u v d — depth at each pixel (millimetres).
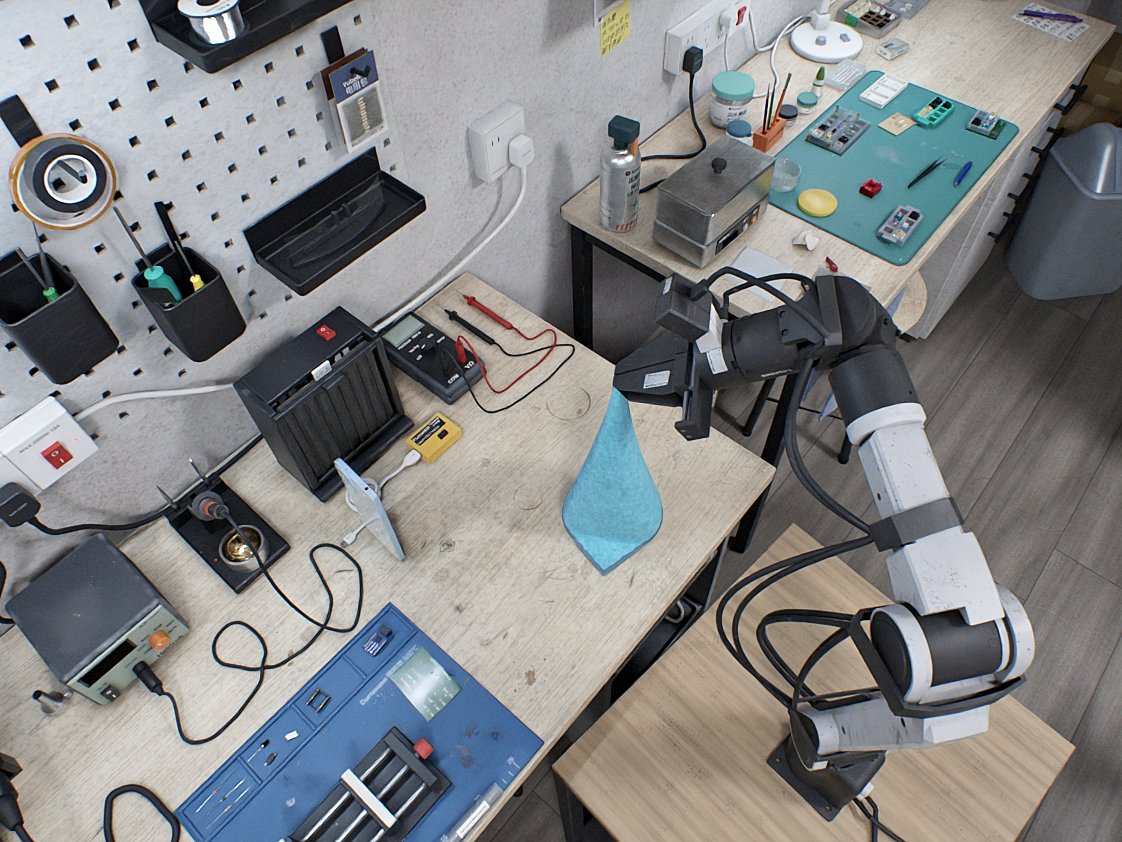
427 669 911
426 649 926
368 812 788
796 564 631
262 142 868
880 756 825
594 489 897
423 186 1134
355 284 1132
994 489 1895
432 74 1034
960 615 552
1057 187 2041
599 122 1391
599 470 867
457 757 856
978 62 1652
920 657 537
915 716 568
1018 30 1723
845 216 1374
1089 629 1689
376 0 908
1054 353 2134
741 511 1026
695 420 677
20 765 861
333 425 1006
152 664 925
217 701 899
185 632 933
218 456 1101
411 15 958
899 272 1297
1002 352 2140
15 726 886
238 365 1041
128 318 854
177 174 810
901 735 614
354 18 898
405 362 1144
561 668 913
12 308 744
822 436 1996
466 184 1204
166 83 751
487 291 1266
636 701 949
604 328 1856
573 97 1295
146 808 834
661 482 1053
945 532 564
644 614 948
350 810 819
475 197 1237
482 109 1143
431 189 1150
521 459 1080
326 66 879
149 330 907
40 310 695
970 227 1822
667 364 731
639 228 1373
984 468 1930
